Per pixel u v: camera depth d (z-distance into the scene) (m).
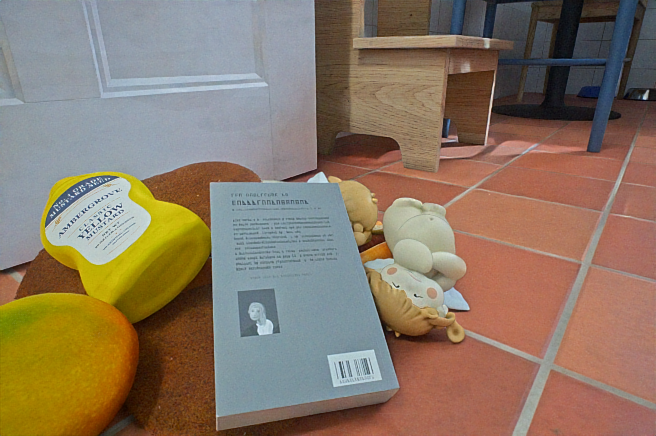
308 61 0.714
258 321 0.256
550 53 2.266
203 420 0.251
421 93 0.767
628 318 0.354
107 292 0.281
